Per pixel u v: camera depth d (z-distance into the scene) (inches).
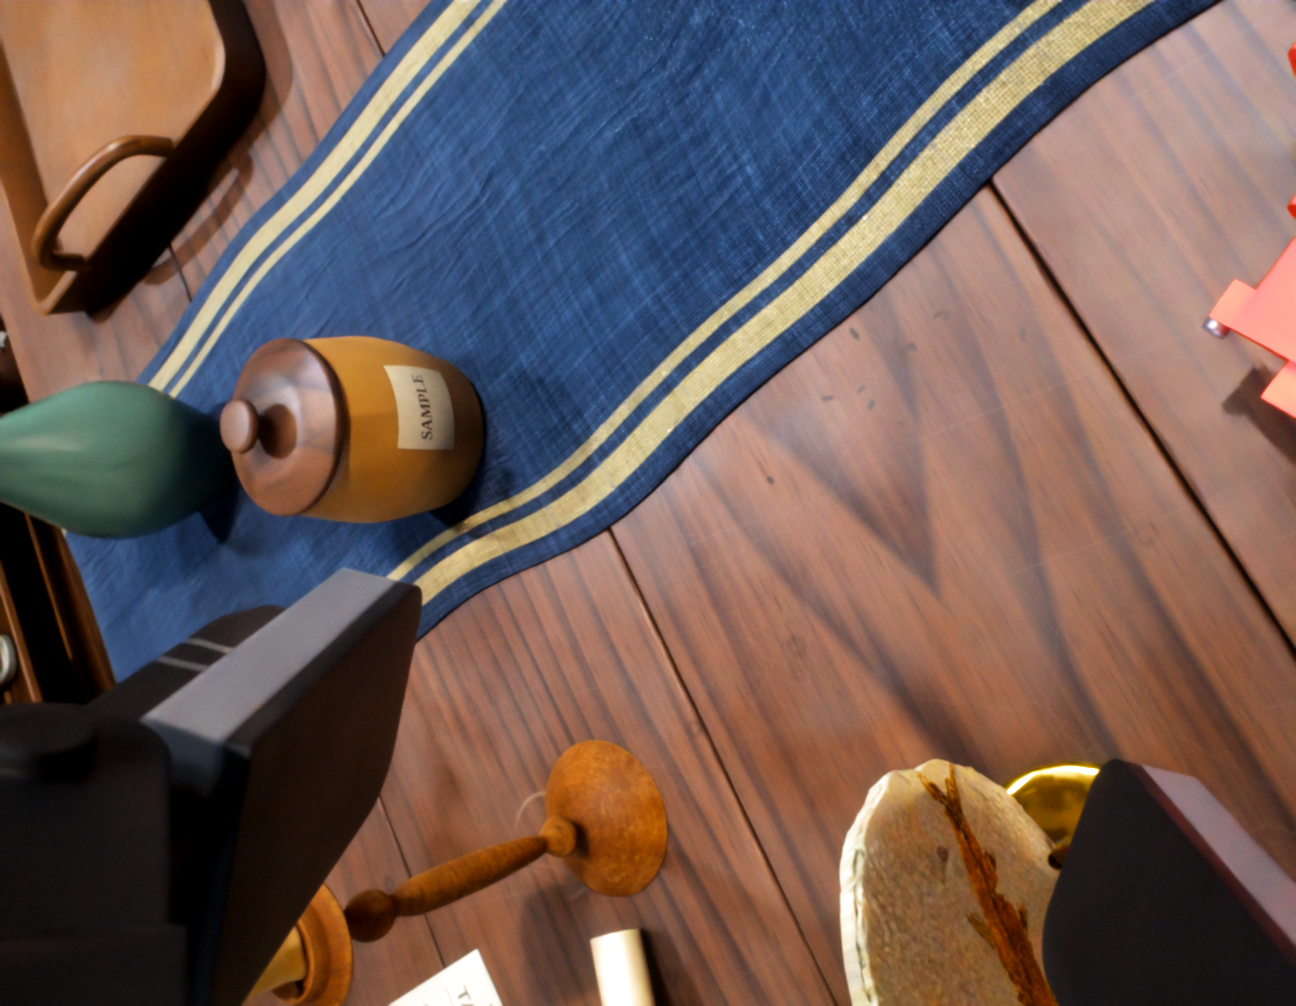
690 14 14.93
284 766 2.70
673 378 15.25
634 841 15.58
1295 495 10.92
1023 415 12.48
